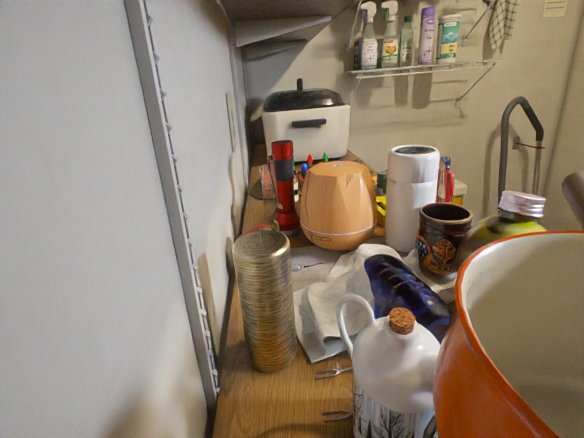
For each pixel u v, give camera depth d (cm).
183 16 40.9
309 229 62.9
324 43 171.6
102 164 18.2
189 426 29.7
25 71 12.9
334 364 39.5
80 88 16.7
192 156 39.6
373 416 25.9
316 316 42.8
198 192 41.2
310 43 170.9
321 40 170.9
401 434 25.1
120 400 18.0
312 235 62.7
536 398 19.5
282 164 67.5
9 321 11.2
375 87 181.7
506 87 189.2
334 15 97.8
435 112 189.9
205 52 54.9
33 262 12.5
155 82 25.0
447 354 14.1
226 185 66.9
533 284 19.0
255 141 185.1
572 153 192.3
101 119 18.5
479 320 19.4
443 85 185.1
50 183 13.8
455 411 12.4
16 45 12.5
